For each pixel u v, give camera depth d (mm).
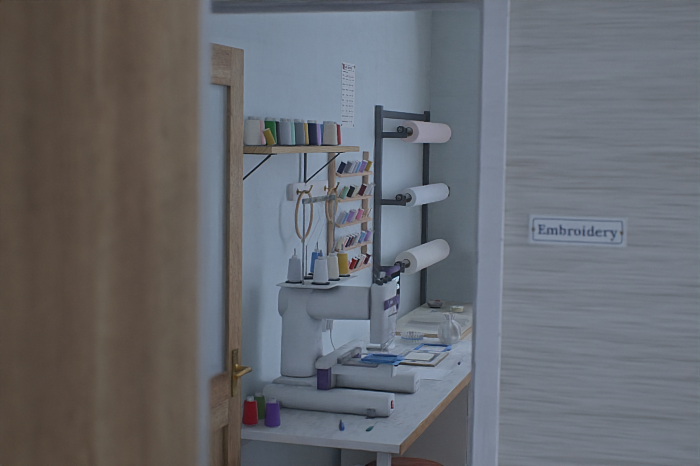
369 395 3968
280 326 4468
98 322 825
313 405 4016
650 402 2190
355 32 5303
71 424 793
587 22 2171
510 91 2223
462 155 6833
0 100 697
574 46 2181
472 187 6830
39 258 746
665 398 2181
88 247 807
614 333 2200
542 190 2219
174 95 931
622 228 2175
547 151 2211
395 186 6140
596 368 2215
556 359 2236
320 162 4874
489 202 2237
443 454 5055
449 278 6912
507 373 2266
